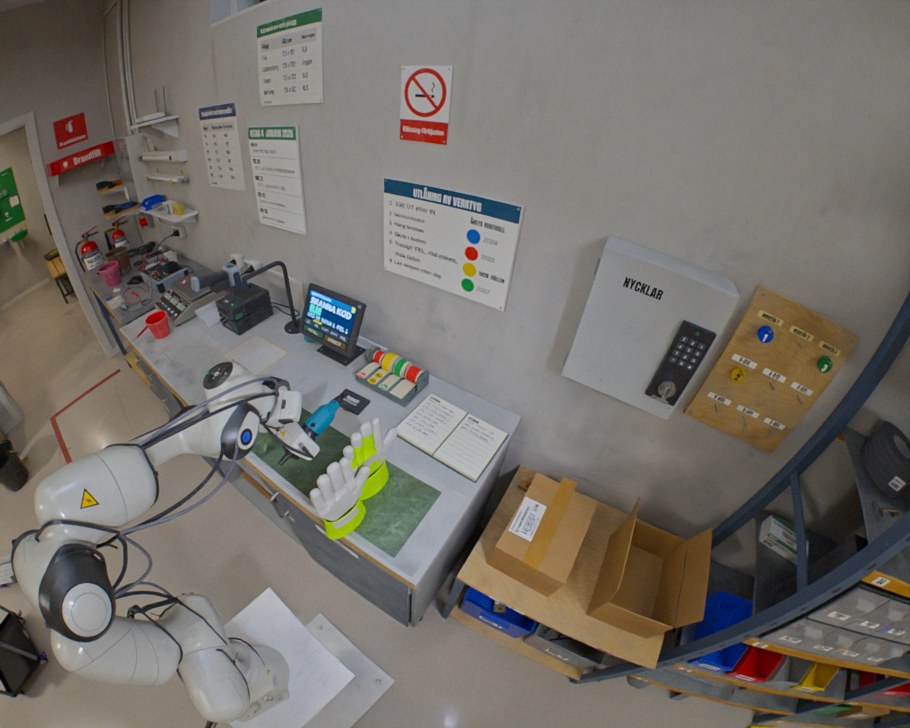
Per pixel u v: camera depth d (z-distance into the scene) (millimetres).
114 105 1683
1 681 484
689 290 629
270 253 1489
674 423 893
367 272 1231
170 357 1304
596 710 1046
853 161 355
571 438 1131
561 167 728
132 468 383
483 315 1068
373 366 1286
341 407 1163
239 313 1392
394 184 975
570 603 921
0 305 2982
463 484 986
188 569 1416
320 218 1212
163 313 1399
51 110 1333
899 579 248
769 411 697
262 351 1372
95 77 1497
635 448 1010
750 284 618
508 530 966
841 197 408
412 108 820
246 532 1628
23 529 1254
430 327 1210
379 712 1061
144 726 759
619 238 737
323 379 1276
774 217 523
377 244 1139
